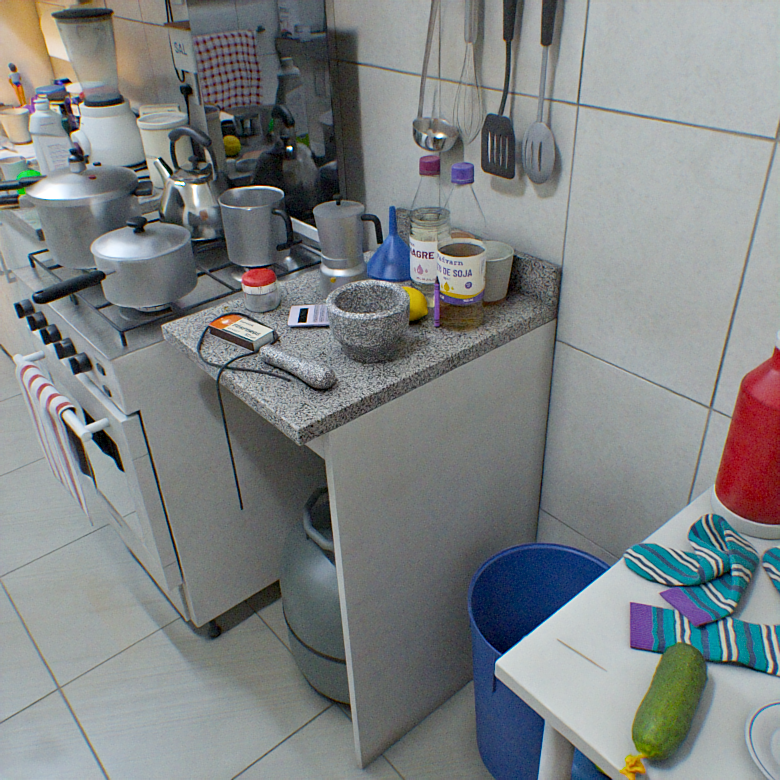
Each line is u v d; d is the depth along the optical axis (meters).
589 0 1.065
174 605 1.799
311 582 1.484
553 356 1.383
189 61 1.831
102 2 2.269
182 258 1.406
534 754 1.382
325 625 1.477
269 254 1.538
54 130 1.702
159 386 1.414
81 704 1.694
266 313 1.328
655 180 1.088
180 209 1.648
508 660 0.862
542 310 1.299
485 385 1.277
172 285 1.405
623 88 1.073
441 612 1.491
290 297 1.378
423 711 1.611
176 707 1.677
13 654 1.815
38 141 1.698
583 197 1.195
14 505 2.270
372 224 1.655
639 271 1.167
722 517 0.966
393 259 1.414
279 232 1.534
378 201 1.608
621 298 1.213
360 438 1.124
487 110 1.280
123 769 1.563
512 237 1.347
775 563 0.960
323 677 1.577
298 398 1.096
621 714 0.802
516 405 1.365
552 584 1.515
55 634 1.860
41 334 1.539
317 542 1.464
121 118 2.046
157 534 1.558
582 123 1.146
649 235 1.129
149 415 1.425
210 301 1.435
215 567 1.700
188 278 1.434
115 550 2.093
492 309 1.308
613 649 0.870
